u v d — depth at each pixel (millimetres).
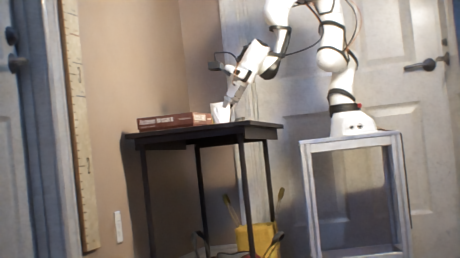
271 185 4958
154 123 4204
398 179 4547
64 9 3686
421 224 5355
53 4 3577
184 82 5424
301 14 5475
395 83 5386
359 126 4744
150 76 4782
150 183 4587
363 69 5421
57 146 3485
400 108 5388
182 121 4181
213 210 5452
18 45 3487
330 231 5433
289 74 5487
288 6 4748
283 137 5480
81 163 3684
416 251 5357
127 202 4226
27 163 3471
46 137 3479
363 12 5420
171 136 4193
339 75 4816
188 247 5126
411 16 5376
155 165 4700
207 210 5457
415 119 5373
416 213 5363
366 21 5417
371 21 5413
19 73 3488
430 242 5346
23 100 3482
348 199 5419
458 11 2400
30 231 3433
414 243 5360
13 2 3492
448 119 5303
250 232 4146
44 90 3482
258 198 5404
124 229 4148
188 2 5488
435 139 5348
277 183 5483
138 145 4254
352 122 4735
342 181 5434
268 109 5495
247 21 5484
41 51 3485
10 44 3425
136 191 4366
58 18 3668
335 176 5436
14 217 3342
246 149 5411
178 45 5383
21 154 3429
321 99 5449
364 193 5406
